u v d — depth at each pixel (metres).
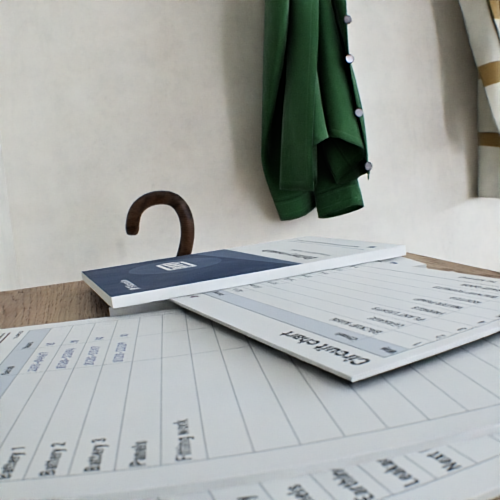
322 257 0.405
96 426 0.186
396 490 0.135
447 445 0.154
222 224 1.240
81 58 1.128
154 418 0.189
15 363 0.264
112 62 1.145
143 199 0.977
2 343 0.303
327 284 0.350
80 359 0.263
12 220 1.128
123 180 1.178
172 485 0.144
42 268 1.154
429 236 1.372
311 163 1.072
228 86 1.211
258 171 1.248
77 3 1.112
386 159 1.322
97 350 0.276
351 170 1.188
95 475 0.152
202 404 0.198
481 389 0.181
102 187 1.168
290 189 1.173
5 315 0.406
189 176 1.211
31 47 1.099
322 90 1.105
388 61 1.298
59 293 0.476
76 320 0.371
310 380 0.210
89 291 0.471
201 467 0.153
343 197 1.193
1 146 1.103
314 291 0.335
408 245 1.360
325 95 1.100
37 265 1.150
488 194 1.348
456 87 1.351
